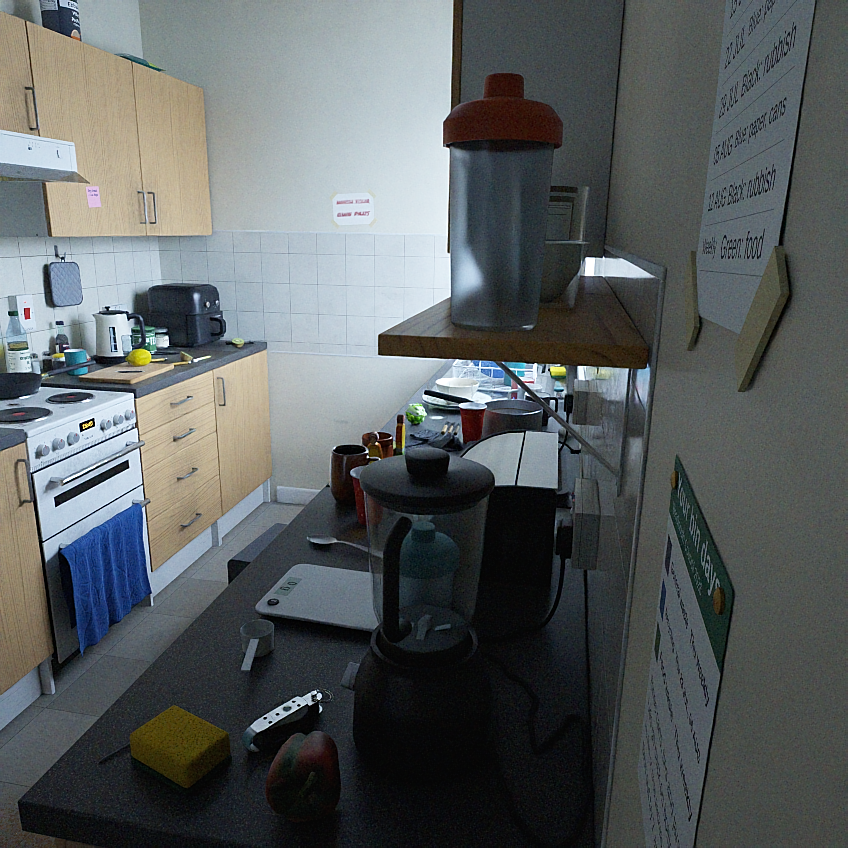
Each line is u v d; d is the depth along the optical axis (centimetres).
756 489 22.7
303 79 338.9
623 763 52.4
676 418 39.4
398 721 75.9
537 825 73.1
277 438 391.5
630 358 54.3
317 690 89.4
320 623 107.2
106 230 283.5
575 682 96.4
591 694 90.8
